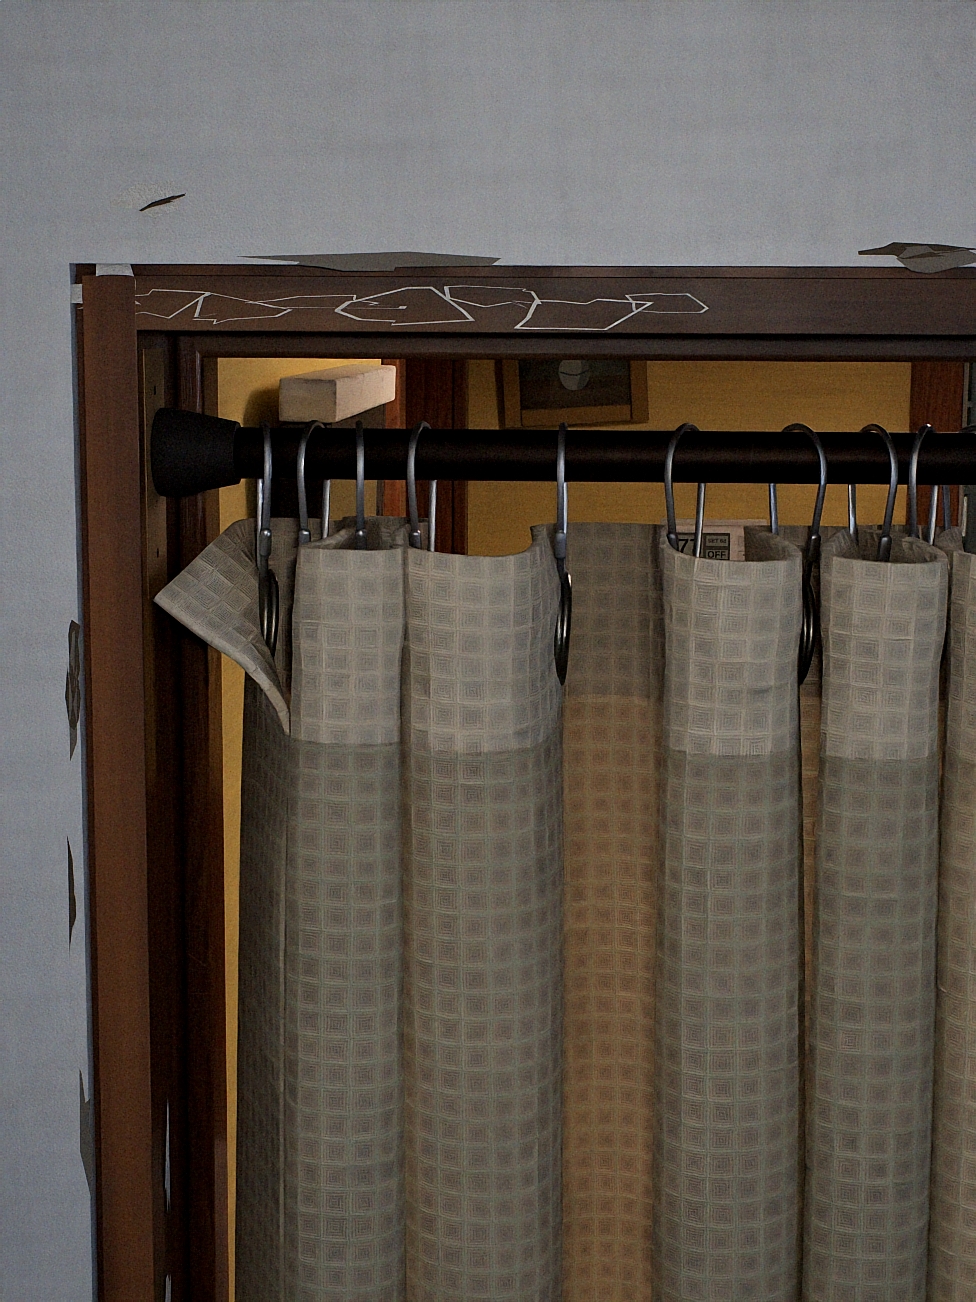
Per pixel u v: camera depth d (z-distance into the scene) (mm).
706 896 762
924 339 818
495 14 744
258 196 759
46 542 783
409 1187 800
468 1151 781
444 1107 781
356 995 773
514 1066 779
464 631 749
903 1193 776
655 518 3046
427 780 765
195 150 758
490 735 758
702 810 758
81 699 794
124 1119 816
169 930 844
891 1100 769
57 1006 809
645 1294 905
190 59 753
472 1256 787
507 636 752
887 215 746
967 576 748
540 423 3014
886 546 786
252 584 807
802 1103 795
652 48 743
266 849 813
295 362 1520
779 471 788
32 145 761
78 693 790
